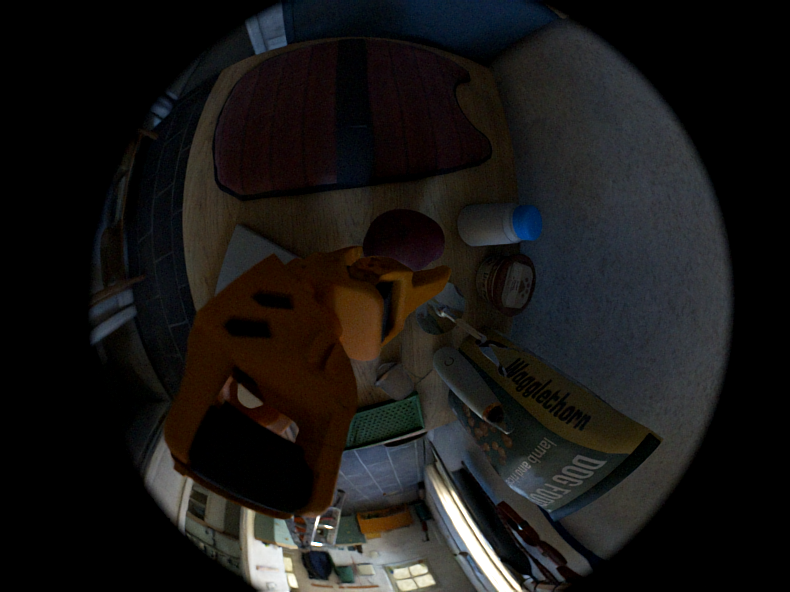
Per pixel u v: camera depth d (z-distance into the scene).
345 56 0.086
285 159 0.133
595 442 0.083
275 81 0.076
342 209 0.191
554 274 0.257
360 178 0.175
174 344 0.477
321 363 0.055
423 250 0.168
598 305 0.182
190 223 0.112
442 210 0.230
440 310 0.256
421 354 0.285
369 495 1.553
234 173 0.112
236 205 0.140
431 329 0.271
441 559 0.936
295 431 0.252
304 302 0.060
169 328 0.447
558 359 0.261
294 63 0.069
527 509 0.245
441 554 1.047
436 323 0.271
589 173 0.140
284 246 0.180
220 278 0.145
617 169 0.094
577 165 0.153
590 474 0.074
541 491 0.116
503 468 0.173
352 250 0.142
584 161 0.138
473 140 0.190
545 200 0.236
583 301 0.208
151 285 0.322
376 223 0.165
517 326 0.362
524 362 0.210
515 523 0.201
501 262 0.234
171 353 0.466
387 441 0.314
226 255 0.142
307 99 0.109
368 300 0.070
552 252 0.252
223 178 0.109
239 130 0.090
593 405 0.110
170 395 0.456
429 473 1.494
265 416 0.082
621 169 0.088
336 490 1.321
